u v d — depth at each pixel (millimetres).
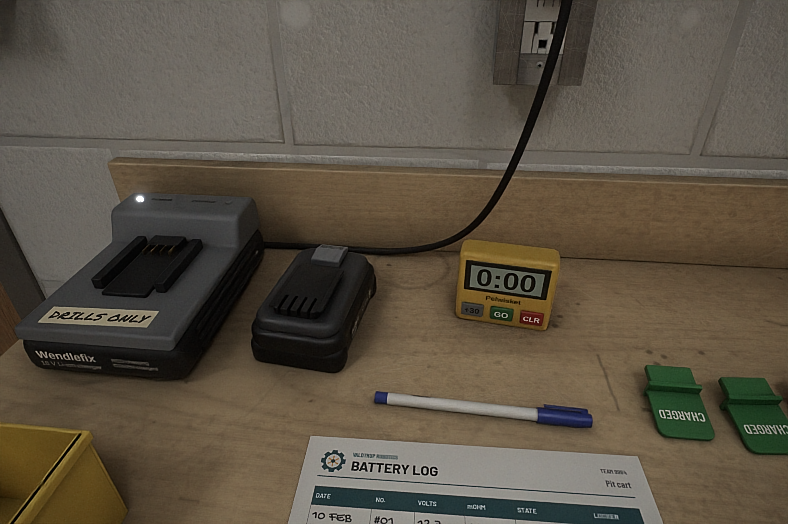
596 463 315
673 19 411
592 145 476
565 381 375
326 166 505
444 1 424
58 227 608
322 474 312
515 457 320
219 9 449
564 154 485
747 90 433
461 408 346
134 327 360
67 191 577
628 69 436
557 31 317
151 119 515
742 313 439
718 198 464
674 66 430
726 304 450
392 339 417
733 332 419
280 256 529
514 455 321
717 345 406
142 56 480
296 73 471
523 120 471
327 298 384
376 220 520
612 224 491
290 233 542
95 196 576
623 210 482
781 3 396
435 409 351
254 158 526
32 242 626
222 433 340
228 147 524
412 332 424
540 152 487
